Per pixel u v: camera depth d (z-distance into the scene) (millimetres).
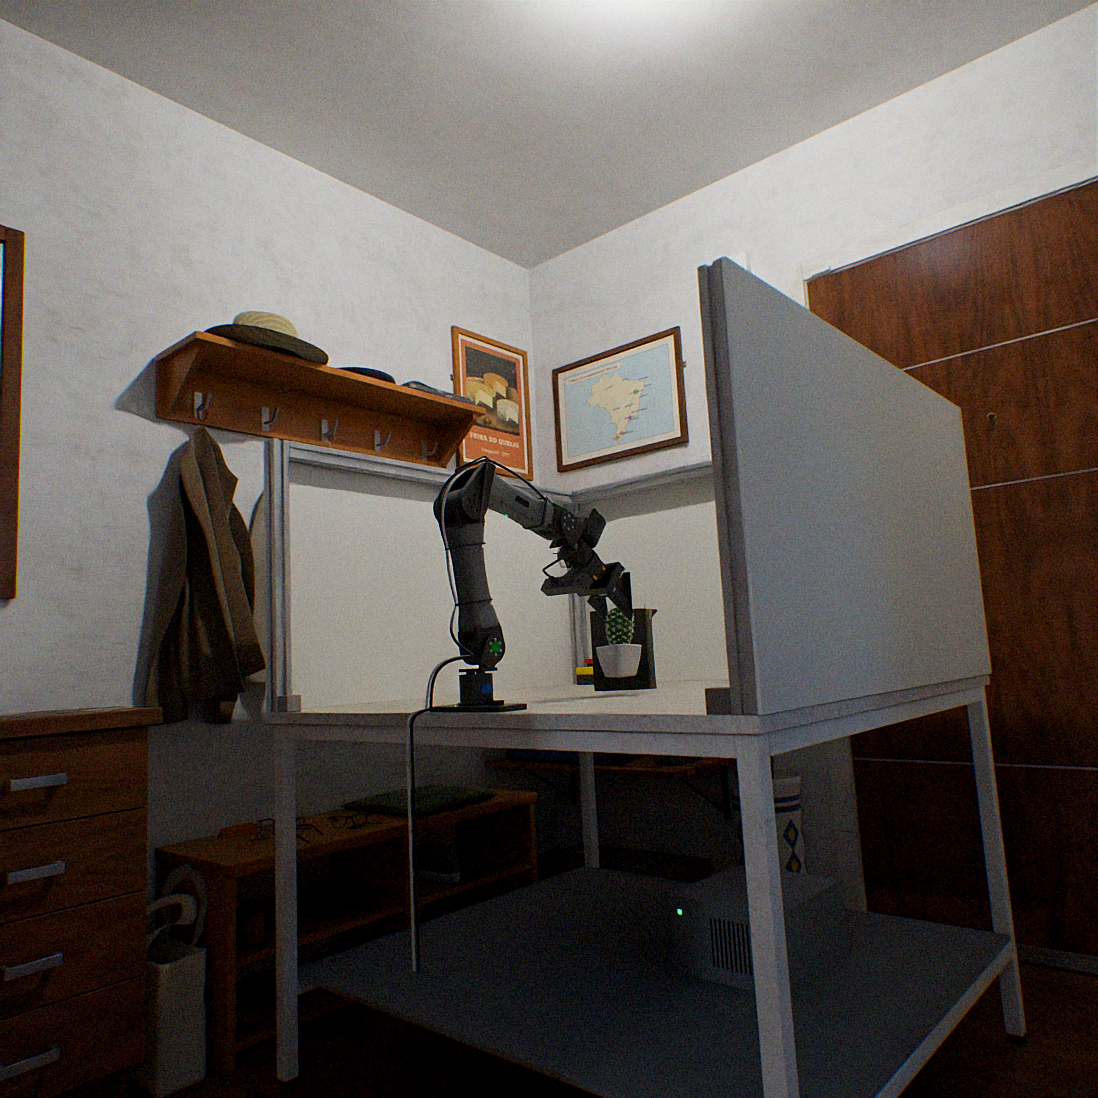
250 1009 2038
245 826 2258
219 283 2495
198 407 2342
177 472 2327
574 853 3023
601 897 2256
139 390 2274
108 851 1715
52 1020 1607
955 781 2380
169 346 2354
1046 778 2235
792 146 2832
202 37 2217
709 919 1657
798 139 2796
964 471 1949
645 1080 1282
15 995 1567
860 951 1768
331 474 2088
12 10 2102
